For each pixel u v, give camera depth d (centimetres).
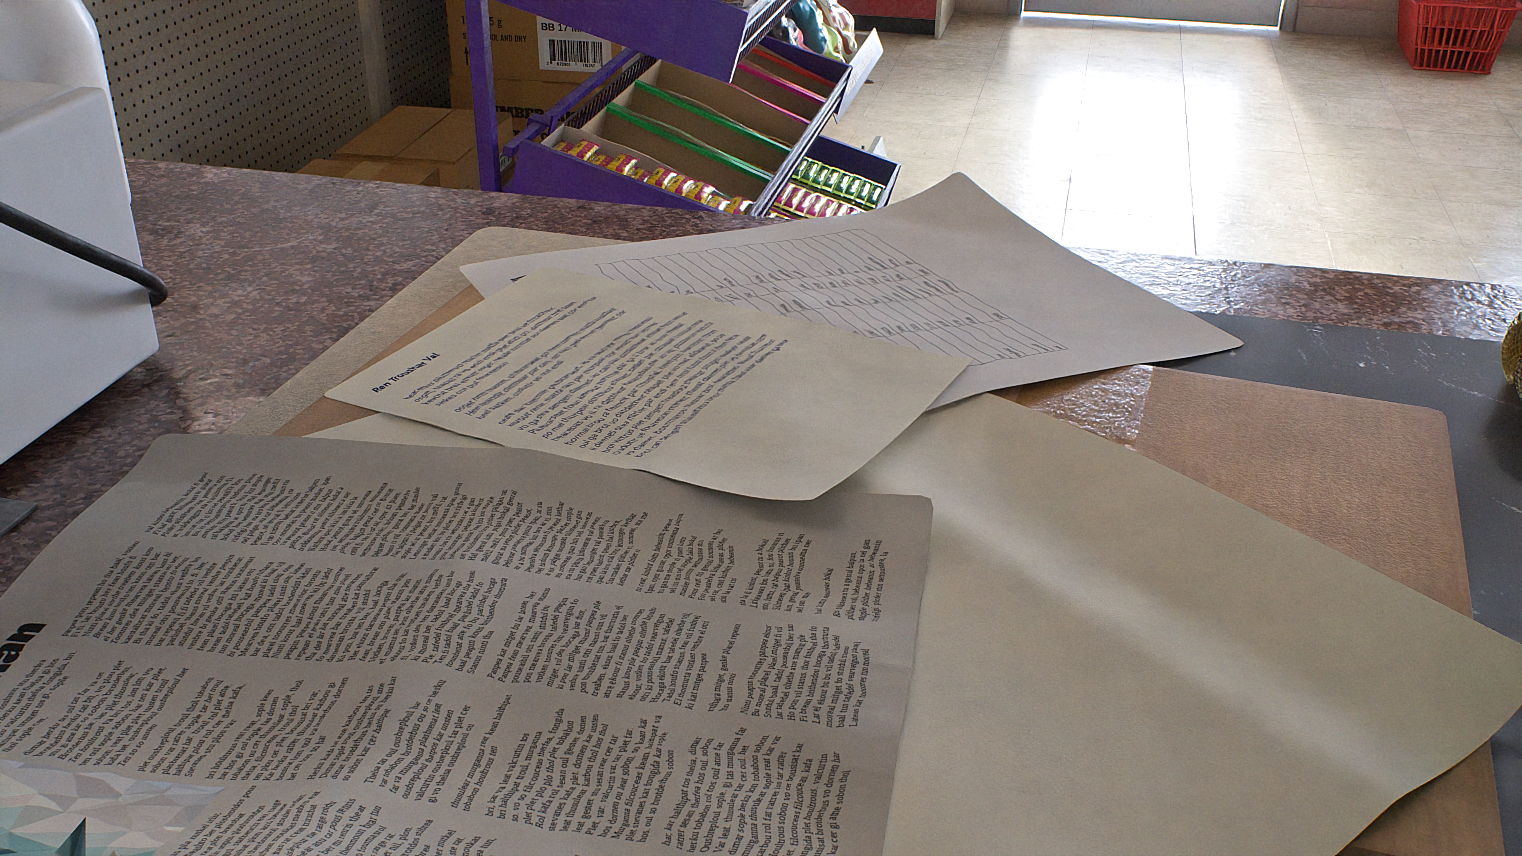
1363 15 508.6
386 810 36.9
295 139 297.6
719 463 51.4
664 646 42.8
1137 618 43.9
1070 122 419.3
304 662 42.5
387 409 55.3
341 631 43.4
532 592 44.8
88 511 49.1
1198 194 367.0
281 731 40.1
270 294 66.6
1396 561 47.5
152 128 251.9
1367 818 36.8
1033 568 46.1
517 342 60.5
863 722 40.1
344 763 38.3
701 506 49.1
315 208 76.4
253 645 43.2
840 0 503.8
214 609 44.4
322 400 56.0
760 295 65.1
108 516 48.7
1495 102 441.3
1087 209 356.8
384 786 37.7
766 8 212.0
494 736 39.7
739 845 36.6
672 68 266.7
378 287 67.5
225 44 270.0
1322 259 329.9
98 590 45.3
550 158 214.3
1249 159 391.6
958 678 41.9
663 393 56.2
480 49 208.7
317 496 49.7
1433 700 41.1
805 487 49.1
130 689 41.9
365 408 55.5
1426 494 51.1
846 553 47.1
